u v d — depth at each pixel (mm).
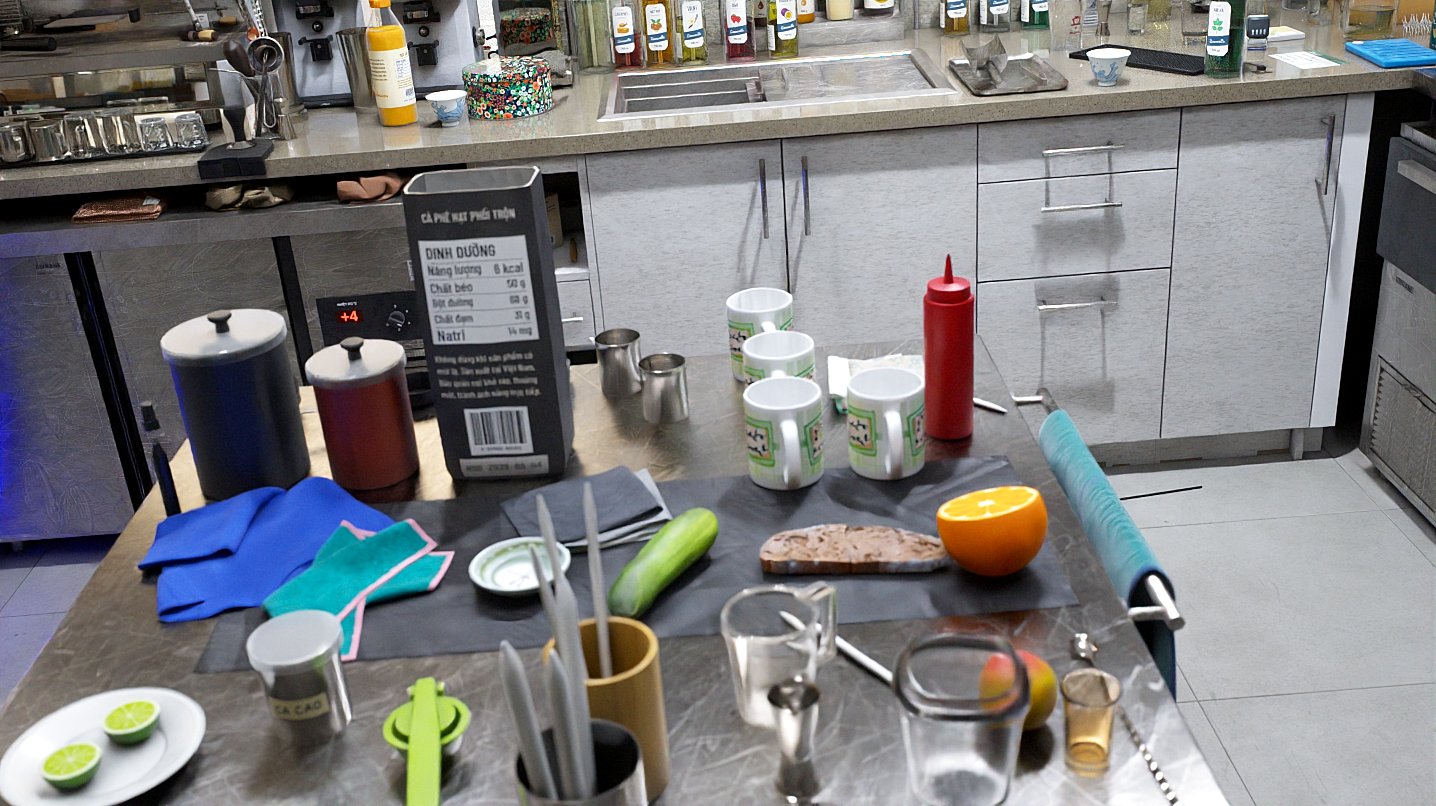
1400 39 3069
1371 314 4023
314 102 3299
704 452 1609
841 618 1287
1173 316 3125
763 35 3527
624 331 1787
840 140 2941
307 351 3076
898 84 3135
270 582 1411
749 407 1491
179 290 2998
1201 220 3036
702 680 1219
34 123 2991
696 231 3013
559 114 3075
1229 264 3079
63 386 3080
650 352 3125
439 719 1133
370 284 3004
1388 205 2946
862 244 3036
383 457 1573
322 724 1176
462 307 1499
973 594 1307
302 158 2904
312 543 1456
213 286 2996
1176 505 3156
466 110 3176
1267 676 2582
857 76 3237
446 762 1144
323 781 1133
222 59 3063
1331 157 2987
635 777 933
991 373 1746
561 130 2944
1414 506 3079
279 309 3022
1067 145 2960
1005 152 2962
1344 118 2955
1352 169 2999
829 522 1445
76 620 1380
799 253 3040
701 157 2948
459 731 1125
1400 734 2413
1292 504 3124
